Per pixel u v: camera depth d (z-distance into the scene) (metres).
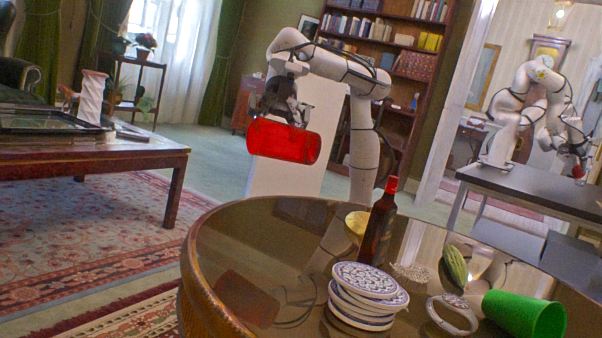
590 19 6.284
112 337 1.492
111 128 2.424
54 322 1.504
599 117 7.956
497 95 2.464
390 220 0.815
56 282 1.717
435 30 4.907
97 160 1.925
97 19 4.292
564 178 3.204
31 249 1.905
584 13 6.314
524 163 6.544
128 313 1.640
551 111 2.399
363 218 1.029
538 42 6.370
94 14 4.279
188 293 0.639
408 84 5.084
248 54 6.155
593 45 6.284
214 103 6.084
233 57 6.281
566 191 2.399
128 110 4.188
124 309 1.657
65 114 2.325
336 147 5.357
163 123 5.561
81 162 1.862
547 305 0.653
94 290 1.727
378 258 0.820
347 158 5.176
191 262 0.680
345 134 5.111
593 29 6.273
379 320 0.622
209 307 0.586
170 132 5.121
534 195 1.933
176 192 2.415
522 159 6.554
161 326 1.613
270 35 5.967
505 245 3.013
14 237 1.967
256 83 5.691
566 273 2.587
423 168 5.086
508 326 0.689
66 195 2.568
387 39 5.054
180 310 0.729
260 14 6.024
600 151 3.703
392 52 5.152
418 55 4.813
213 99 6.042
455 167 7.279
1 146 1.646
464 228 4.150
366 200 1.421
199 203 2.995
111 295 1.736
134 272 1.930
